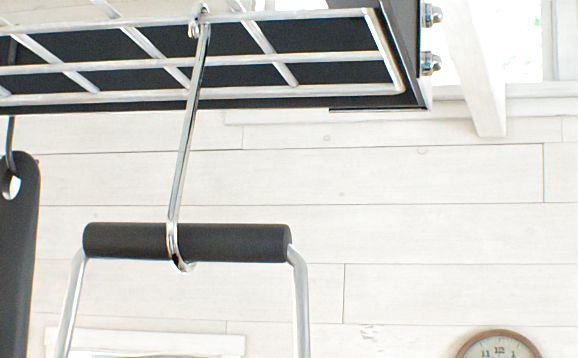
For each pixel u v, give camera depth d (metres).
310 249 3.329
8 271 0.527
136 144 3.601
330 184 3.361
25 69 0.472
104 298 3.503
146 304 3.452
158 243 0.375
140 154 3.588
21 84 0.541
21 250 0.530
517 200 3.170
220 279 3.396
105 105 0.525
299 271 0.365
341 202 3.336
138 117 3.623
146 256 0.378
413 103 0.485
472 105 2.895
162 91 0.508
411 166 3.296
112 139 3.634
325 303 3.274
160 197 3.528
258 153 3.459
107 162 3.619
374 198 3.307
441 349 3.134
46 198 3.660
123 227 0.381
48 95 0.524
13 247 0.530
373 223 3.288
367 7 0.365
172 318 3.415
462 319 3.137
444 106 3.290
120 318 3.468
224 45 0.516
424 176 3.276
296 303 0.362
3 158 0.549
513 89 3.202
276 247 0.364
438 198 3.246
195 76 0.393
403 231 3.254
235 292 3.370
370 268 3.259
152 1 3.718
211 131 3.527
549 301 3.071
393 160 3.318
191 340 3.358
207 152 3.515
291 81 0.483
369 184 3.323
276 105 0.502
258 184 3.434
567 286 3.065
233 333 3.340
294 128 3.441
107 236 0.380
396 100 0.487
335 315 3.256
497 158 3.219
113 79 0.527
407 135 3.322
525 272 3.113
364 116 3.361
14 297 0.525
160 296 3.444
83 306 3.519
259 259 0.368
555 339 3.039
